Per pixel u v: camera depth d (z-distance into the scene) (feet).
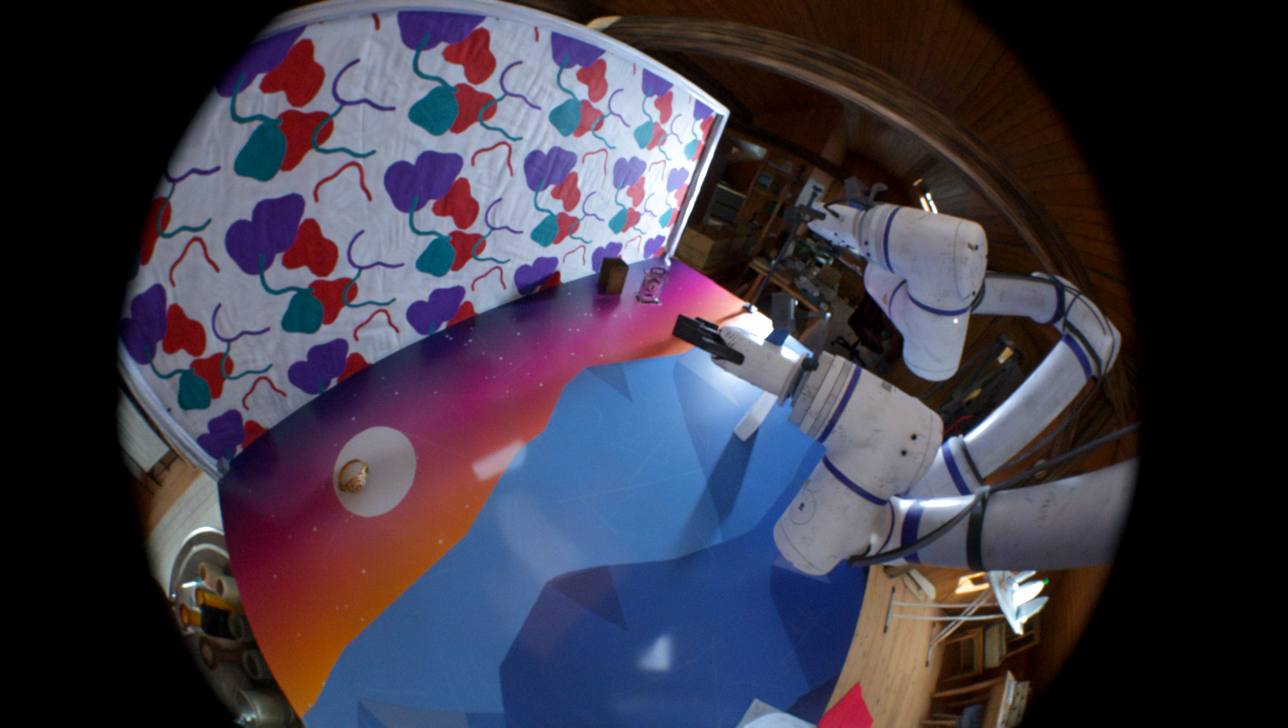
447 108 1.043
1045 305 0.568
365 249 1.270
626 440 2.063
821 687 1.080
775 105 8.230
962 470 1.227
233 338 0.662
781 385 0.972
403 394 1.748
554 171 2.032
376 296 1.538
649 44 3.023
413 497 1.365
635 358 2.653
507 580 1.270
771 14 2.671
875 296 1.311
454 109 1.081
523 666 0.994
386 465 1.410
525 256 2.483
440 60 0.749
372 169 0.974
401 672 0.734
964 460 1.239
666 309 3.374
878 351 9.982
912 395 8.063
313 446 1.244
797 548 0.902
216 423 0.638
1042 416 0.649
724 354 1.066
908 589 4.388
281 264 0.805
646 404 2.333
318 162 0.665
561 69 1.302
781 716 0.887
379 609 0.902
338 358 1.499
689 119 2.586
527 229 2.281
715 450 2.219
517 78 1.175
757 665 1.200
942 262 0.629
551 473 1.749
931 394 6.477
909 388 8.437
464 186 1.558
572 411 2.096
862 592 1.620
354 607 0.837
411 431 1.609
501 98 1.231
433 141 1.150
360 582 0.940
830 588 1.620
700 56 5.110
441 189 1.441
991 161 0.991
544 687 0.946
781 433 2.557
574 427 2.014
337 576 0.889
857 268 16.913
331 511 1.086
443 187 1.442
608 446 1.992
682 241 7.937
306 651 0.500
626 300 3.263
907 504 0.835
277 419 1.167
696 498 1.904
